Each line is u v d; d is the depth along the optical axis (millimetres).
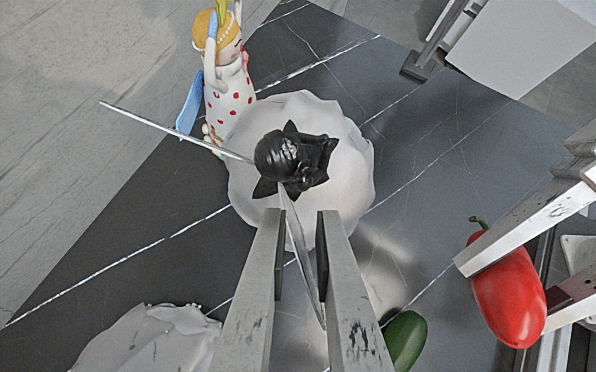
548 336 393
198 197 452
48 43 400
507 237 143
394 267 445
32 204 508
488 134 552
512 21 1277
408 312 390
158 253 417
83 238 414
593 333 434
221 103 358
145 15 514
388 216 473
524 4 1206
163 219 435
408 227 470
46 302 382
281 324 401
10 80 383
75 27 421
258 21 872
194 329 332
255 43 573
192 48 670
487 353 415
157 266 411
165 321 326
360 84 564
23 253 545
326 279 82
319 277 89
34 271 592
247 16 805
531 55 1314
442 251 461
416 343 363
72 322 377
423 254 456
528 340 122
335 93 550
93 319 381
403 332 370
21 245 531
